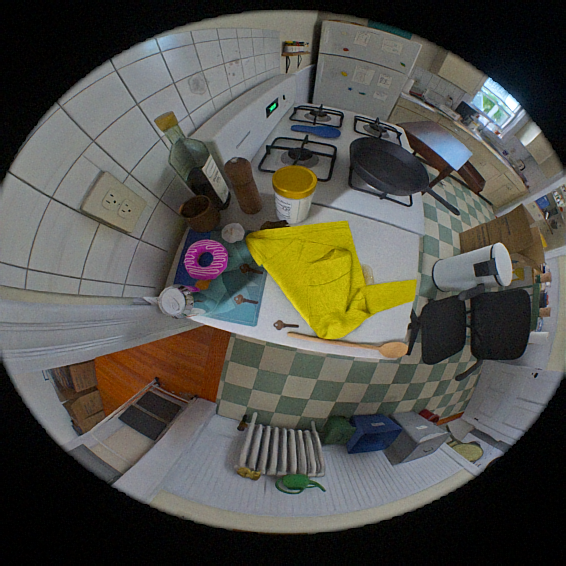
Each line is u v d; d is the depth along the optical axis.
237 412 1.091
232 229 0.347
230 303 0.367
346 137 0.495
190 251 0.350
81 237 0.148
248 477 0.421
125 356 1.152
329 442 0.840
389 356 0.340
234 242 0.391
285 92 0.397
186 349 1.192
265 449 0.646
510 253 0.687
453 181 1.532
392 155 0.426
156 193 0.281
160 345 1.190
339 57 0.413
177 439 0.529
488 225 0.949
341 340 0.356
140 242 0.287
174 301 0.246
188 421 0.753
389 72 0.429
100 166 0.128
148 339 0.341
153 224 0.309
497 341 0.472
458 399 1.025
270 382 1.153
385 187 0.367
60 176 0.069
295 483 0.351
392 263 0.387
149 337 0.345
